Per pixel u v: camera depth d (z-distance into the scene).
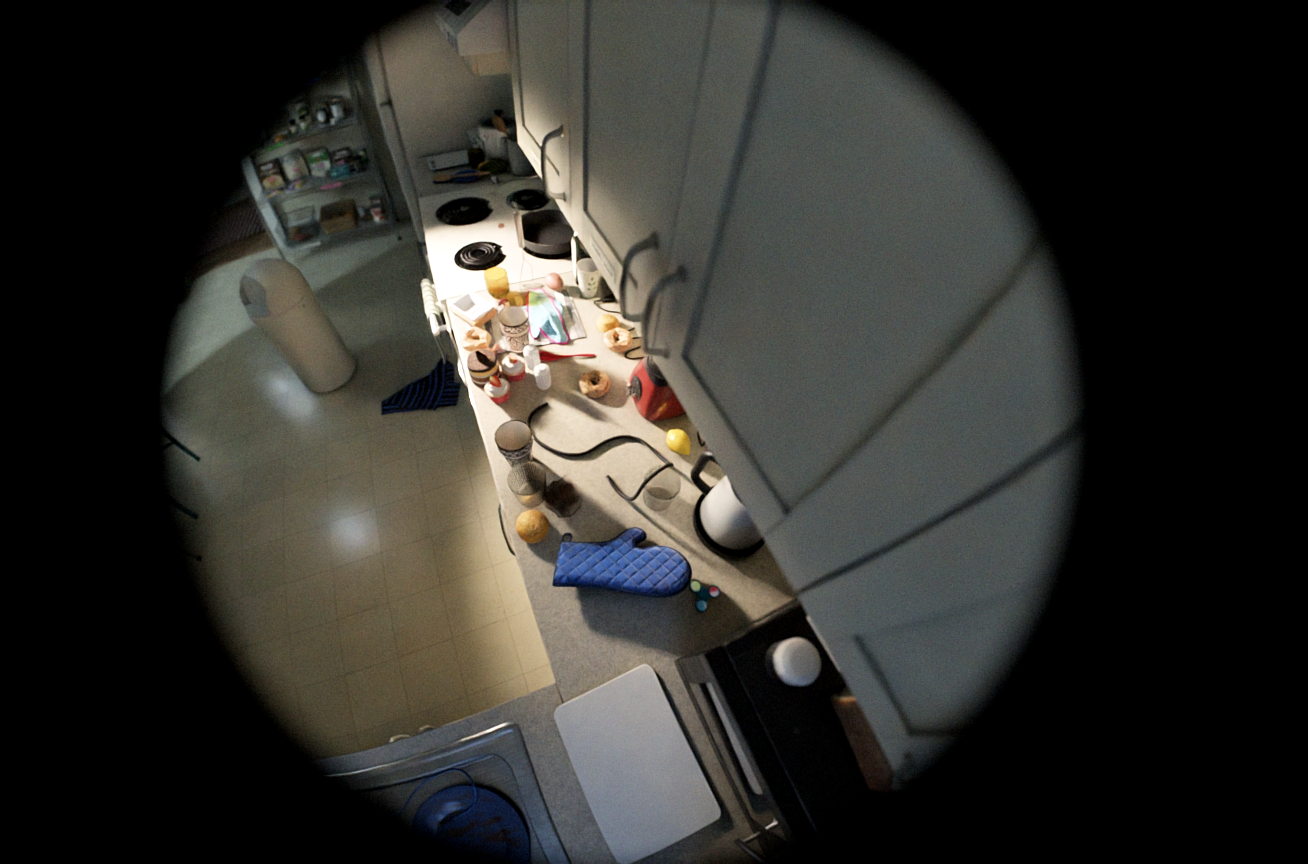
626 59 0.433
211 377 2.179
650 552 0.863
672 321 0.524
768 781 0.476
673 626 0.827
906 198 0.213
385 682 1.442
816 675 0.503
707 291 0.442
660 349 0.559
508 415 1.091
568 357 1.222
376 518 1.808
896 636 0.317
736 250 0.375
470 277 1.402
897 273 0.235
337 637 1.511
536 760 0.675
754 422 0.434
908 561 0.279
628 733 0.705
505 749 0.679
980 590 0.226
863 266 0.256
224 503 1.762
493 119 1.641
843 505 0.331
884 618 0.316
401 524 1.804
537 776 0.660
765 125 0.290
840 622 0.374
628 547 0.873
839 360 0.301
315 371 2.036
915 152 0.197
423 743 0.671
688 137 0.371
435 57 1.628
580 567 0.839
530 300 1.335
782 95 0.264
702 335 0.480
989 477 0.207
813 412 0.345
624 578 0.817
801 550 0.406
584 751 0.683
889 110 0.200
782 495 0.425
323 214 2.795
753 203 0.333
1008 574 0.205
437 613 1.608
